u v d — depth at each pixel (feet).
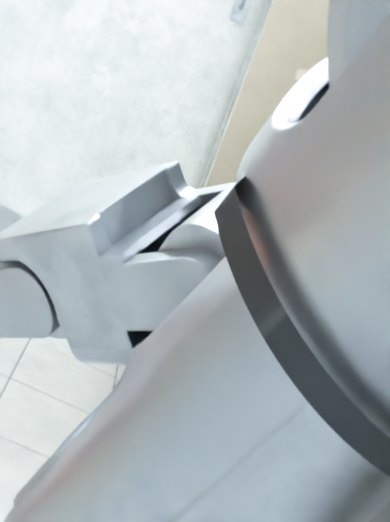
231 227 0.267
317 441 0.290
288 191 0.249
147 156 7.008
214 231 0.359
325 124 0.233
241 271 0.263
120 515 0.335
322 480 0.296
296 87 0.286
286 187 0.250
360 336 0.238
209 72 6.842
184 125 6.947
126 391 0.342
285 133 0.252
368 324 0.234
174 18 6.736
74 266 0.425
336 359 0.249
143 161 7.018
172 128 6.953
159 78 6.853
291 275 0.252
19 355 6.031
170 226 0.423
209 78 6.854
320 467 0.294
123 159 7.014
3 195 7.083
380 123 0.213
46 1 6.697
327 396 0.250
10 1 6.694
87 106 6.906
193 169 7.036
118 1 6.701
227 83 6.864
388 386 0.242
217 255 0.364
